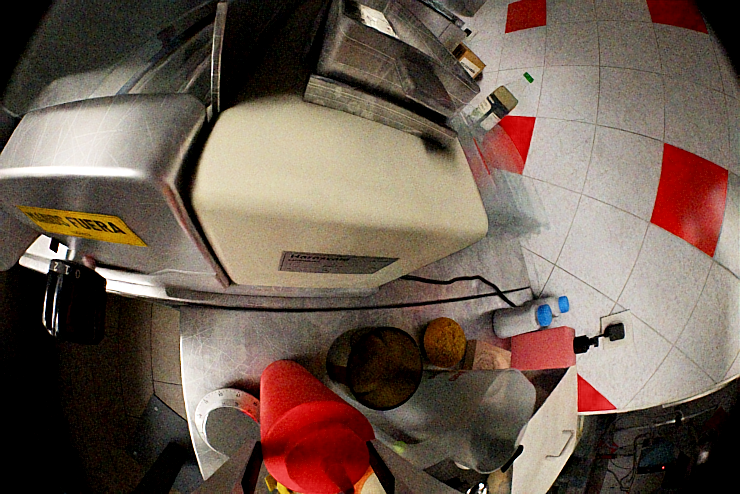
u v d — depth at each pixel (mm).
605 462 366
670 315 163
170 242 77
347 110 97
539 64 465
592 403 277
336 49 72
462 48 573
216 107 65
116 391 383
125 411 367
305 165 76
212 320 186
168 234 70
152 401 477
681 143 131
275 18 93
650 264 233
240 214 70
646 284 237
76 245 56
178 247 83
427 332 287
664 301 186
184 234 72
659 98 153
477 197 124
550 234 491
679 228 165
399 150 105
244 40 61
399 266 158
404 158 104
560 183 464
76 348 309
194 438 120
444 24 460
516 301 442
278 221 78
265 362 196
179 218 62
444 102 73
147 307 642
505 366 332
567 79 392
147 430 388
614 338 271
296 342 221
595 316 346
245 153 66
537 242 526
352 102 93
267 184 68
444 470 216
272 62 91
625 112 259
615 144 306
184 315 171
